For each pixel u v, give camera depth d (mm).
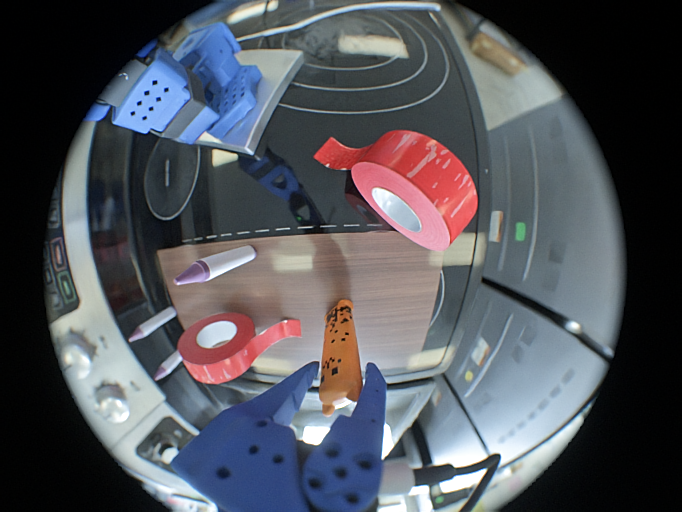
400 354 199
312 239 154
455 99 101
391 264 160
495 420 338
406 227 119
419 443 1033
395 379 219
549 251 260
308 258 160
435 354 204
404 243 153
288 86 107
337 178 139
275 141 128
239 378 243
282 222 153
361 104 114
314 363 97
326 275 165
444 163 55
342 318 140
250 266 164
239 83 78
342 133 125
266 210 149
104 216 93
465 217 67
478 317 610
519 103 523
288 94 110
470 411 510
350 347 104
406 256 157
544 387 189
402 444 1063
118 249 127
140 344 151
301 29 72
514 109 575
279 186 142
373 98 111
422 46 75
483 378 501
